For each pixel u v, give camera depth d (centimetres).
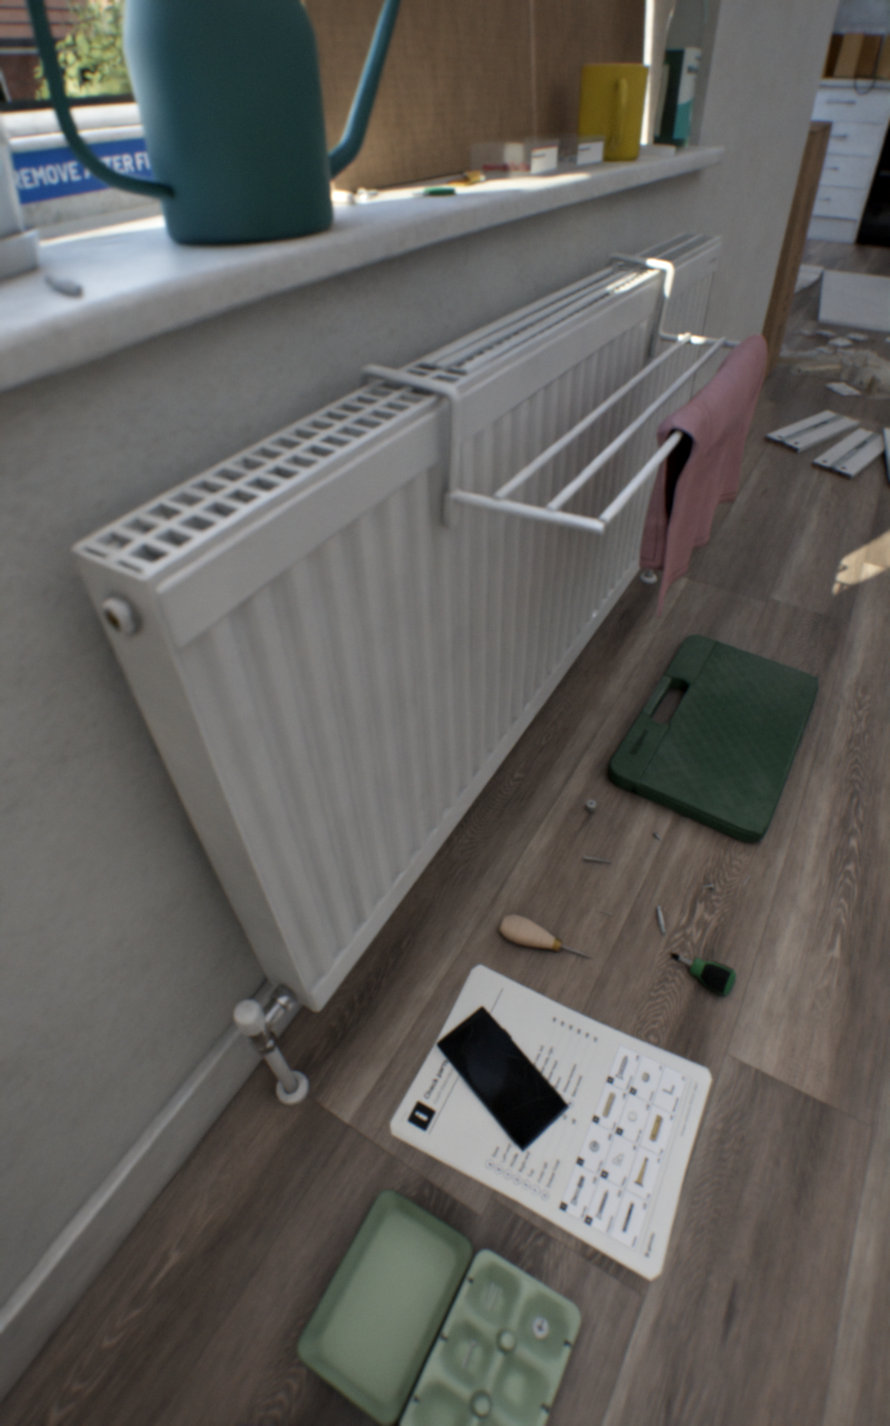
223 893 62.0
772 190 158.0
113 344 32.1
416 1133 70.8
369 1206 66.0
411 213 47.9
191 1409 54.5
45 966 46.0
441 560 56.6
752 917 88.6
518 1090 73.0
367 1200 66.4
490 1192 66.8
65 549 37.4
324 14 49.4
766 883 92.3
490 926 88.8
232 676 39.1
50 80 31.8
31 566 35.9
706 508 71.1
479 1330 56.7
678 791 101.0
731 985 79.8
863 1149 68.2
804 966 83.4
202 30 32.8
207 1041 67.9
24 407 32.6
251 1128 71.3
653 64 99.3
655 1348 57.3
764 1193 65.8
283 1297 60.5
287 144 37.4
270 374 45.9
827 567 149.0
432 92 62.0
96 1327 58.5
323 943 61.5
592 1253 62.7
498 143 73.1
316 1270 62.0
